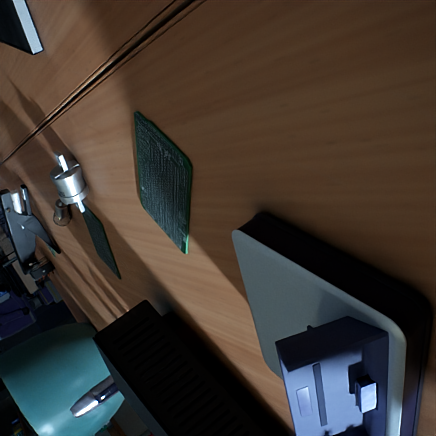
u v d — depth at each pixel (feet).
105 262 1.948
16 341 22.502
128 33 0.792
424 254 0.522
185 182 0.914
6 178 3.384
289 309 0.717
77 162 1.500
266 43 0.546
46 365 3.402
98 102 1.075
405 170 0.482
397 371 0.572
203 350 1.492
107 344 1.416
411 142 0.457
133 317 1.472
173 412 1.293
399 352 0.549
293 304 0.698
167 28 0.694
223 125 0.714
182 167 0.892
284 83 0.559
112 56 0.894
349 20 0.438
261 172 0.700
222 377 1.490
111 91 0.982
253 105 0.630
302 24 0.487
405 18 0.390
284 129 0.605
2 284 17.500
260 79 0.590
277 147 0.637
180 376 1.360
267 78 0.578
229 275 1.000
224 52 0.617
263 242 0.691
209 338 1.367
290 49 0.521
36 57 1.279
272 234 0.700
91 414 3.452
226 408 1.300
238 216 0.830
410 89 0.426
